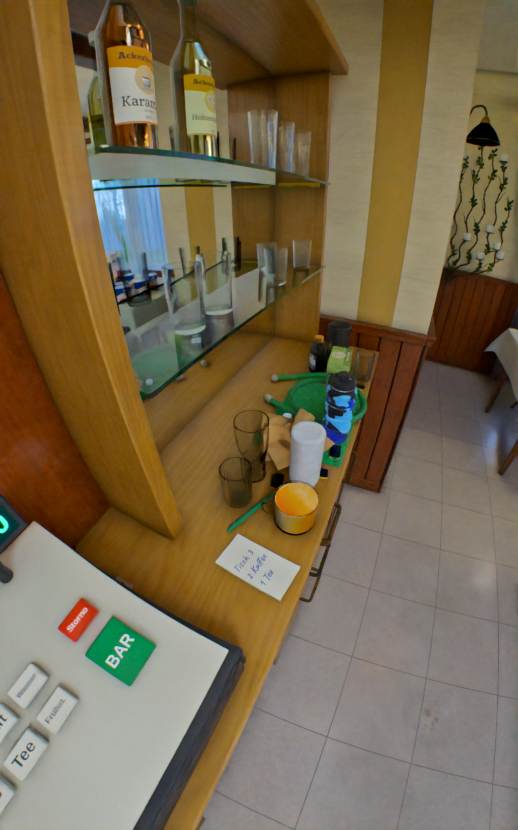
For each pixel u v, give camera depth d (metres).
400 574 1.353
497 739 0.738
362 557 1.441
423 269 1.019
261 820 0.622
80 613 0.318
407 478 1.839
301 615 1.225
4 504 0.320
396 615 1.196
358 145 0.850
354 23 0.603
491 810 0.564
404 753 0.761
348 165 0.904
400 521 1.596
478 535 1.480
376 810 0.626
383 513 1.645
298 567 0.534
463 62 0.571
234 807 0.652
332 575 1.373
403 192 0.890
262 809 0.649
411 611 1.202
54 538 0.392
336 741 0.820
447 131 0.715
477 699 0.867
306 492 0.600
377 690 0.955
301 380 1.014
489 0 0.793
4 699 0.229
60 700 0.242
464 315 2.668
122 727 0.248
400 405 1.377
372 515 1.638
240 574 0.524
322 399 0.958
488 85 1.493
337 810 0.638
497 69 1.377
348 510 1.672
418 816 0.593
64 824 0.164
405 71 0.649
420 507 1.661
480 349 2.777
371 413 1.470
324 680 1.003
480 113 1.643
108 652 0.296
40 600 0.321
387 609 1.222
